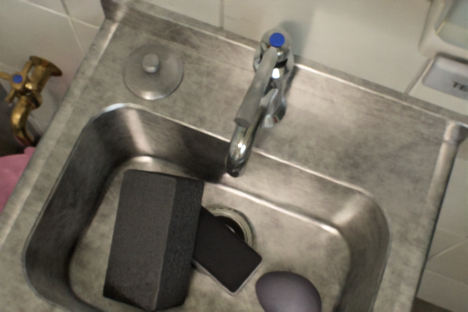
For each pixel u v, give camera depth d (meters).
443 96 0.607
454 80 0.419
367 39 0.570
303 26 0.590
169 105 0.673
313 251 0.744
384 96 0.629
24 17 0.822
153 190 0.655
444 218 0.900
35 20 0.817
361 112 0.673
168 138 0.716
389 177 0.649
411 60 0.574
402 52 0.567
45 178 0.642
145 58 0.662
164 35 0.690
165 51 0.687
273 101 0.620
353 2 0.529
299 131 0.665
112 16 0.696
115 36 0.701
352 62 0.615
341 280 0.733
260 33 0.631
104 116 0.679
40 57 0.932
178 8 0.649
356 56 0.602
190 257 0.690
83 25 0.774
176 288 0.673
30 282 0.612
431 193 0.643
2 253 0.615
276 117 0.660
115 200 0.762
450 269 1.114
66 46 0.857
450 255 1.042
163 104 0.673
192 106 0.673
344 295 0.717
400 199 0.641
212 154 0.708
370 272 0.652
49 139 0.655
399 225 0.632
